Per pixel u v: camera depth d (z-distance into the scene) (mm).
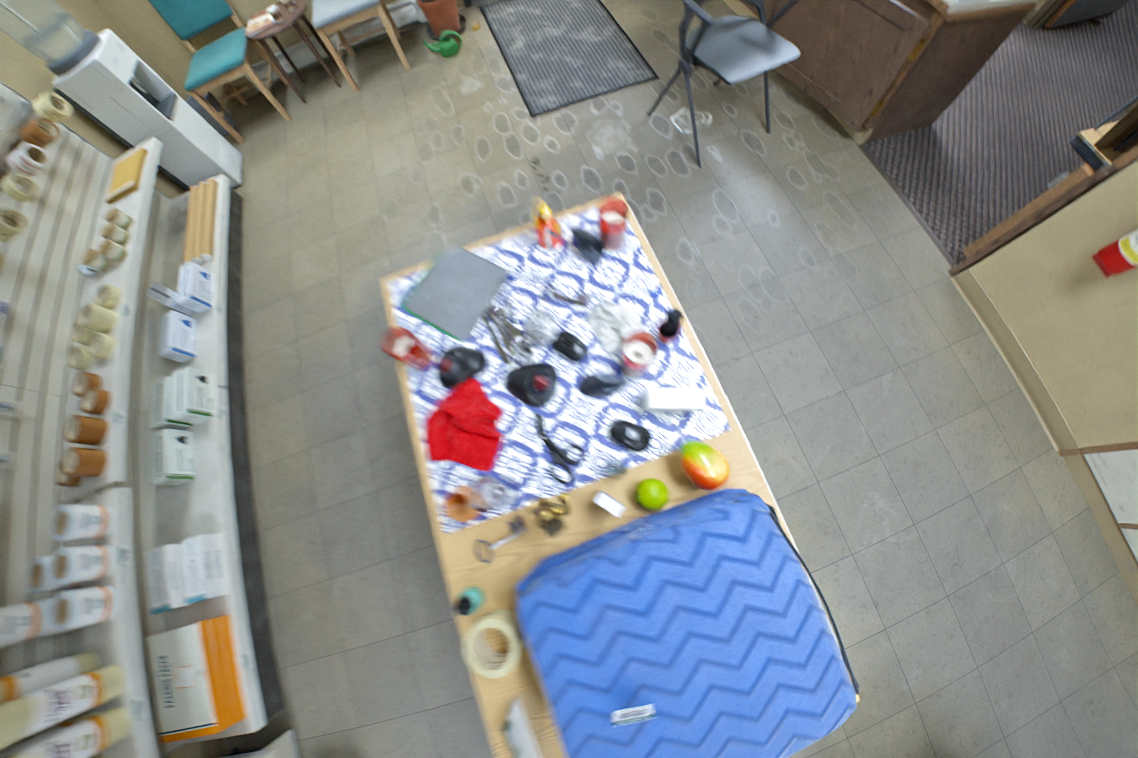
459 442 859
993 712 1106
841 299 1632
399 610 1431
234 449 1613
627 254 978
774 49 1509
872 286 1636
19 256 1147
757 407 1532
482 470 848
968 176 1765
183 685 1104
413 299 997
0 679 726
